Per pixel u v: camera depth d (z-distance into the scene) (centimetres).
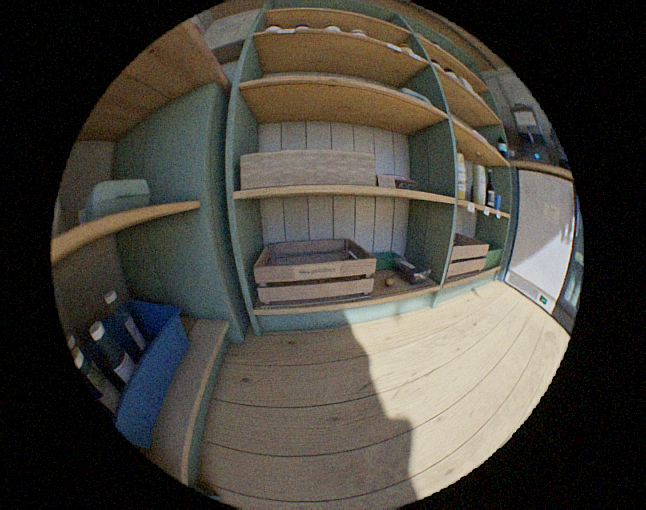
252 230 56.8
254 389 32.9
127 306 26.5
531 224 37.0
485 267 63.7
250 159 36.6
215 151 34.7
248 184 38.8
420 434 15.6
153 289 38.6
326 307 52.1
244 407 26.7
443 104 33.0
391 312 61.1
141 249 33.6
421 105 33.3
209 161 32.6
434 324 52.3
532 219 35.4
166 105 19.9
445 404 20.8
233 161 36.0
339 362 43.3
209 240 36.9
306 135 61.1
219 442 14.2
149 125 20.6
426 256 66.8
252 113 45.2
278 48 27.7
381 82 51.5
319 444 18.7
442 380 28.6
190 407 15.5
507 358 20.8
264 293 48.7
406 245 83.2
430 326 51.8
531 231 37.7
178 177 30.0
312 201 71.3
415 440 14.5
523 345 18.9
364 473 9.3
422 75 32.8
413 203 72.8
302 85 31.5
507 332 31.0
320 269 48.5
